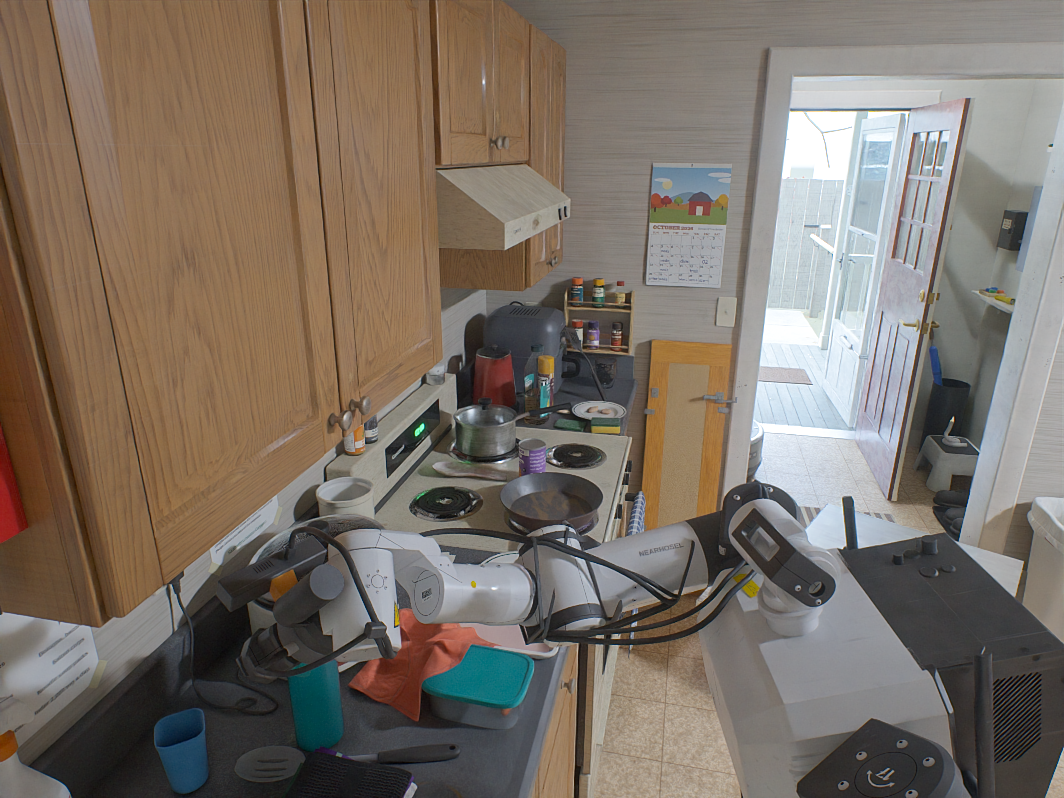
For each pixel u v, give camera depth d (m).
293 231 0.879
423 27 1.209
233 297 0.761
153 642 1.132
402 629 1.331
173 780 0.981
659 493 2.884
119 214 0.604
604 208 2.638
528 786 1.018
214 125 0.710
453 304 2.460
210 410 0.739
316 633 0.714
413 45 1.195
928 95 3.864
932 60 2.254
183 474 0.706
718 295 2.653
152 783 1.013
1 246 0.526
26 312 0.544
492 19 1.597
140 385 0.646
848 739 0.582
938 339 4.278
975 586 0.703
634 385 2.754
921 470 4.166
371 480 1.727
